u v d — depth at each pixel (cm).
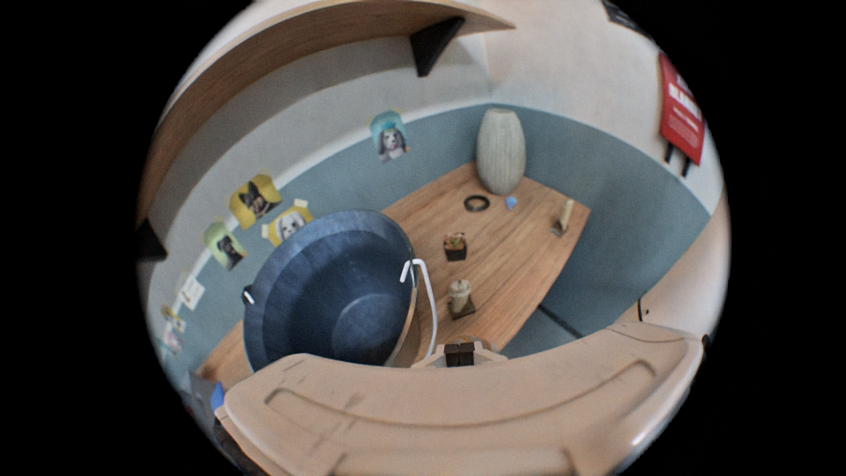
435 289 44.4
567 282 82.3
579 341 6.1
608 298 60.6
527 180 69.2
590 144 40.2
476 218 58.5
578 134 41.9
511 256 46.7
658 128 14.2
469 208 60.5
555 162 56.3
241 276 33.2
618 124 27.1
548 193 61.8
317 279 35.8
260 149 25.5
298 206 39.2
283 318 26.6
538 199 60.2
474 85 51.4
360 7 8.9
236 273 31.7
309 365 6.7
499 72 47.4
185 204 13.1
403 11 13.6
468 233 54.7
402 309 41.4
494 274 44.2
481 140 51.9
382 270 37.7
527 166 68.2
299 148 32.3
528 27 24.2
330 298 39.2
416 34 27.0
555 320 105.1
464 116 57.5
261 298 23.3
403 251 24.7
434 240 55.1
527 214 56.1
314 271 34.9
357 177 46.9
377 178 51.1
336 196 45.6
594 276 64.7
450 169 67.7
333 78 27.3
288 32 6.9
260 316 21.4
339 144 38.6
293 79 21.3
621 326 5.2
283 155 30.4
